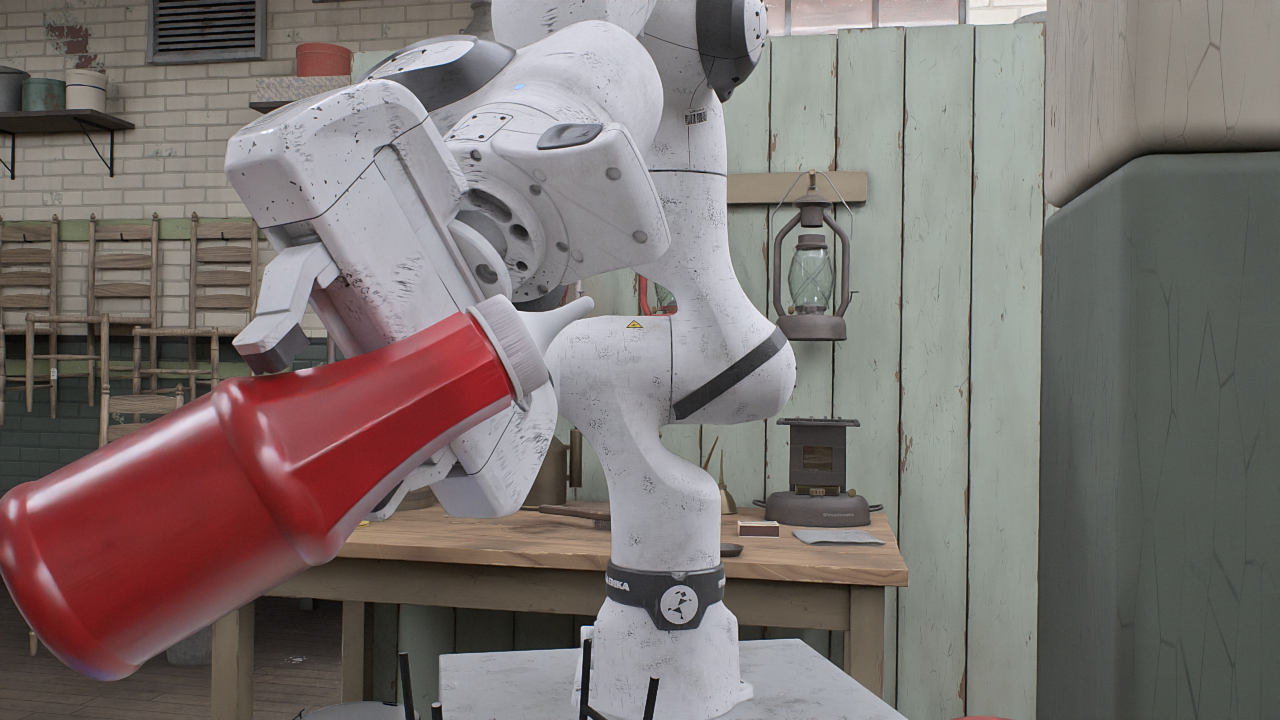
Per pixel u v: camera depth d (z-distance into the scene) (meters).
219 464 0.333
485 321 0.376
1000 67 2.221
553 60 0.522
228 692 1.879
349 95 0.381
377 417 0.357
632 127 0.529
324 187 0.371
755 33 0.866
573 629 2.402
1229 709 0.421
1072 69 0.529
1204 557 0.423
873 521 2.123
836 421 2.175
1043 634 0.580
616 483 0.984
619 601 0.977
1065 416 0.534
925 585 2.248
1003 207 2.218
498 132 0.462
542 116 0.482
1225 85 0.422
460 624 2.456
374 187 0.395
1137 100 0.431
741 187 2.307
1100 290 0.469
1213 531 0.422
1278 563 0.418
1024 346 2.209
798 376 2.301
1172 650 0.425
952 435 2.239
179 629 0.342
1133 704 0.430
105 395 4.151
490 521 2.053
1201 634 0.423
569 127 0.454
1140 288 0.429
